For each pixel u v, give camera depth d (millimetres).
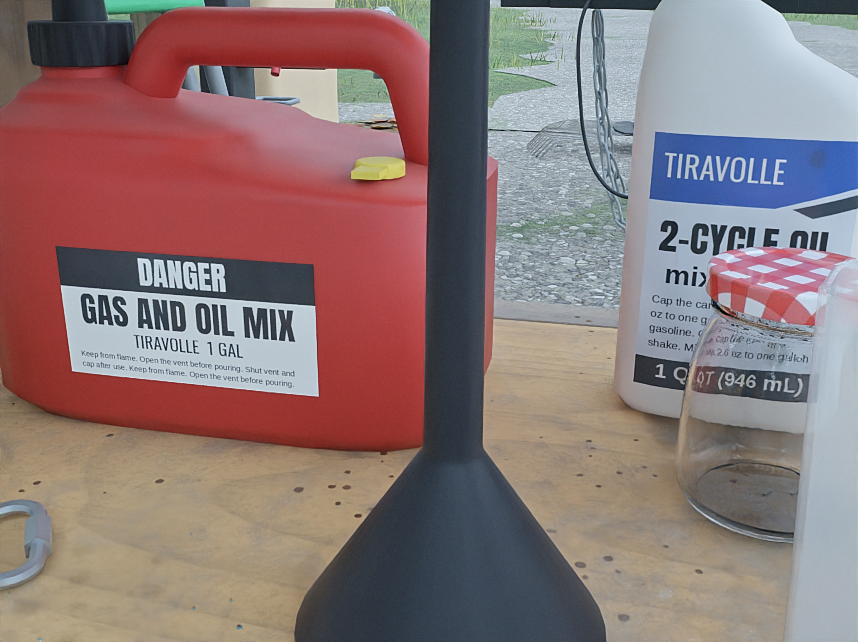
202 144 394
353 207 371
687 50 399
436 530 264
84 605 316
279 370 401
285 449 423
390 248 377
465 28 229
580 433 440
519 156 2302
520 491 389
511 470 406
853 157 391
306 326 391
